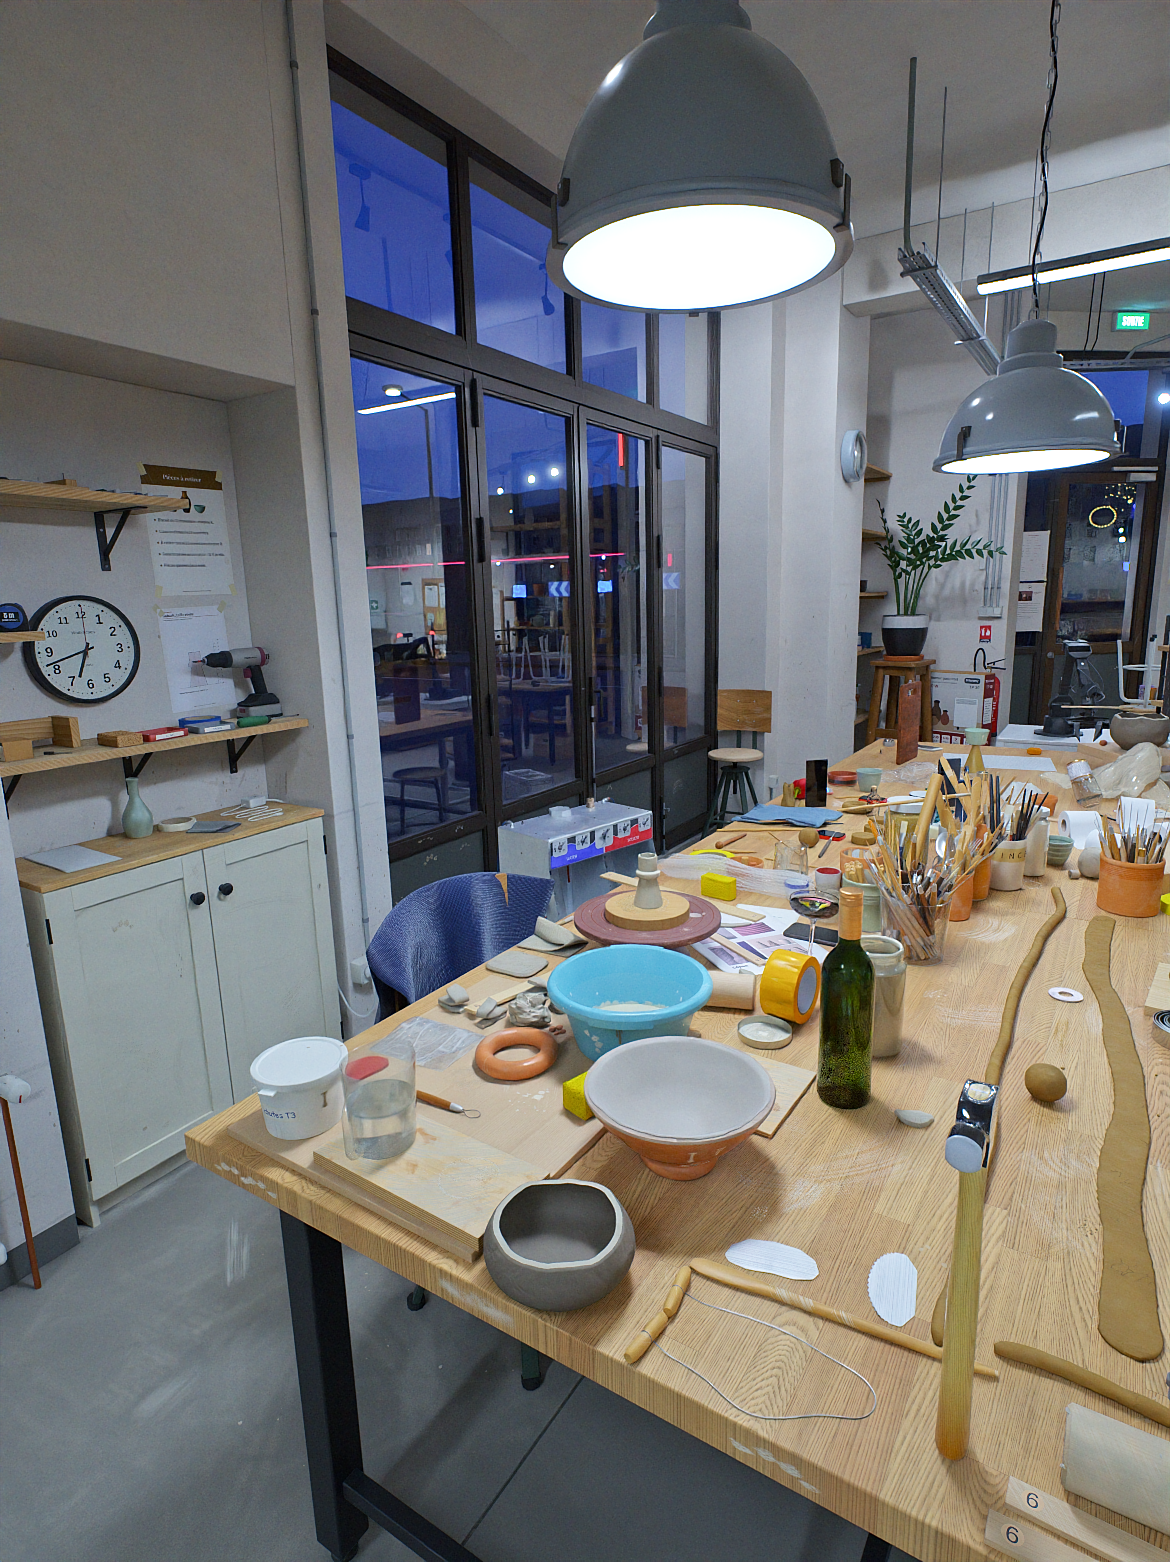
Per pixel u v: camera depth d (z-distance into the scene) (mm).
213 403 2502
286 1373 1715
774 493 5021
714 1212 1001
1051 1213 986
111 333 1951
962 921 1860
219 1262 2009
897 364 6050
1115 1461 653
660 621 4644
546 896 2009
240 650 2537
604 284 1361
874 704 6042
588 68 3125
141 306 2002
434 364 3053
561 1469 1513
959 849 1820
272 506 2516
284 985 2541
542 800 3862
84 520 2231
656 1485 1482
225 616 2597
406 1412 1626
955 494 6008
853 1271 909
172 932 2223
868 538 6355
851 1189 1034
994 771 3378
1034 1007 1471
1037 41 3032
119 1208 2198
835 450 4927
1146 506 6405
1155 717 3248
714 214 1123
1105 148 3784
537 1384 1668
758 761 5299
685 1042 1180
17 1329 1835
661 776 4821
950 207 4332
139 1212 2182
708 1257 933
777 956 1434
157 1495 1485
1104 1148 1089
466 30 2795
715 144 1075
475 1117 1168
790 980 1393
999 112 3478
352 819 2692
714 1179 1057
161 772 2471
